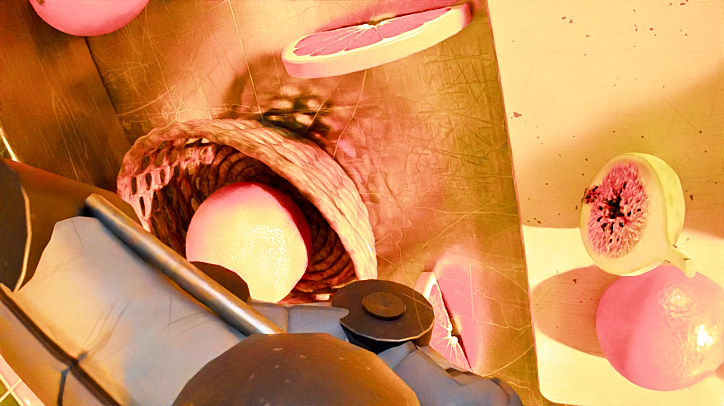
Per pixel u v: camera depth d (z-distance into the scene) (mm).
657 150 257
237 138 306
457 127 316
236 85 364
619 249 251
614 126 260
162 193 402
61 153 384
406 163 343
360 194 370
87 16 299
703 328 265
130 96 409
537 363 361
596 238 264
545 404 404
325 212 306
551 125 274
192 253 352
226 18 339
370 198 368
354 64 262
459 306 386
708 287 272
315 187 305
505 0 251
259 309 79
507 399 73
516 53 262
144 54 382
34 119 365
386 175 354
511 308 369
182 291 54
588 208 272
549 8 245
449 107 312
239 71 357
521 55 262
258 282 345
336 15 310
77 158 396
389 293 85
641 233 238
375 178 358
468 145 319
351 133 348
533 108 273
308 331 78
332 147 359
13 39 347
